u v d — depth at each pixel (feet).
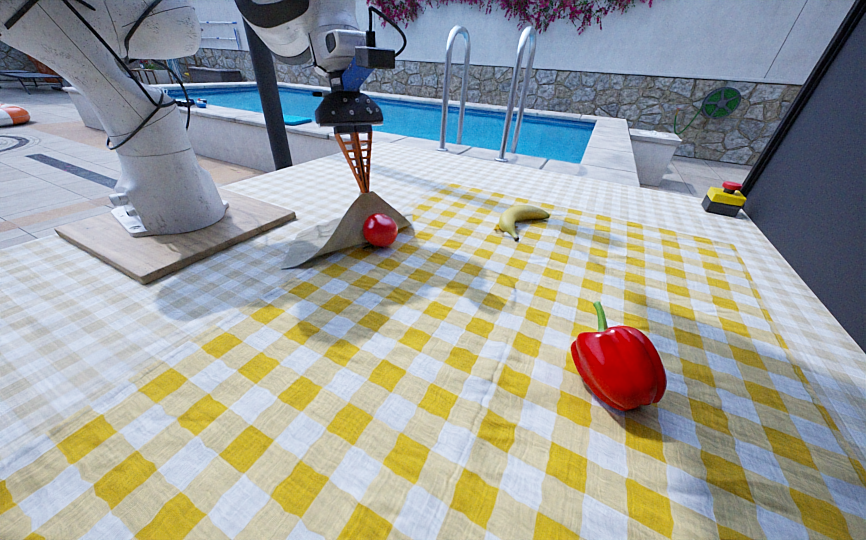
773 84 13.098
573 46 15.473
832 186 1.979
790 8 12.040
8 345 1.257
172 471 0.911
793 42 12.392
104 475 0.894
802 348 1.465
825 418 1.161
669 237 2.384
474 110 15.968
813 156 2.244
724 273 1.985
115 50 1.543
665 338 1.471
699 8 13.067
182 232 1.966
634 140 10.883
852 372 1.358
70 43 1.394
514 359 1.316
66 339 1.296
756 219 2.686
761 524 0.874
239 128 10.063
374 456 0.973
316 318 1.467
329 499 0.873
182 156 1.863
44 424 1.007
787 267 2.096
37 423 1.009
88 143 12.227
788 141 2.603
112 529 0.796
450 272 1.842
